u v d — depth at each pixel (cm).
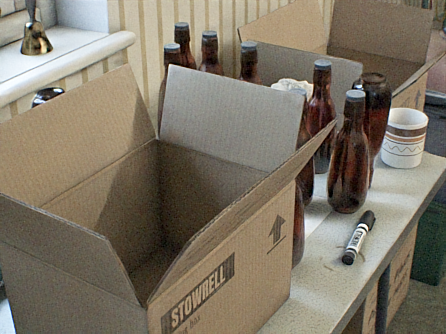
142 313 70.4
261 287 91.3
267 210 86.9
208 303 80.5
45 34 136.6
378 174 131.5
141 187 102.5
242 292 87.1
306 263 107.9
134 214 102.7
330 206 122.0
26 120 85.5
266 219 87.3
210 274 79.0
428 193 125.6
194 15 171.8
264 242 88.6
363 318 176.6
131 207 101.6
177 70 99.0
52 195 87.5
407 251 202.7
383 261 109.3
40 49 135.3
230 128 95.6
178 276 72.0
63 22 152.1
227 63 191.2
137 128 99.6
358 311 176.3
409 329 204.5
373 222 116.0
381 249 110.7
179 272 70.5
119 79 97.7
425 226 212.9
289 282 99.1
